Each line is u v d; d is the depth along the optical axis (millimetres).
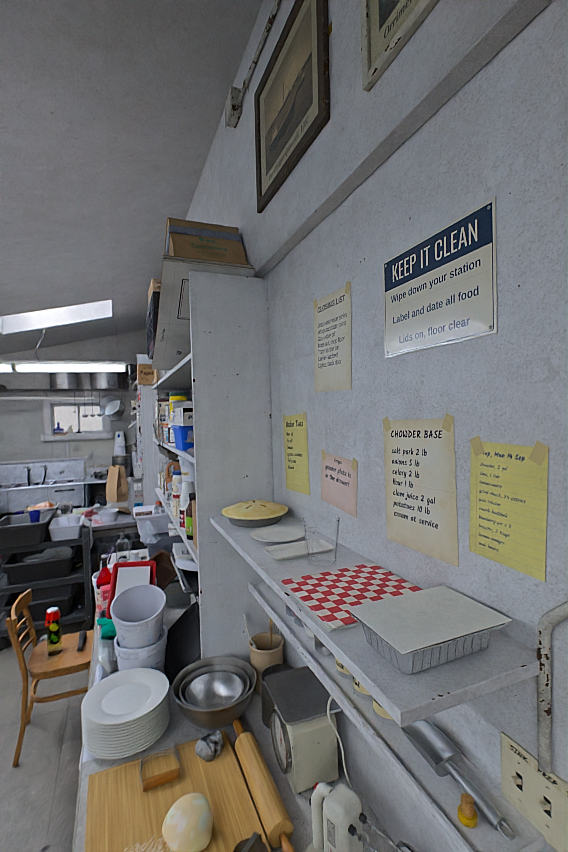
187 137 2080
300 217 1218
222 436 1567
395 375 912
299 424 1393
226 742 1264
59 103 1663
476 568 724
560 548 584
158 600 1616
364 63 864
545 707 596
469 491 732
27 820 1860
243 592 1609
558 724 596
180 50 1556
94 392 6394
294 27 1191
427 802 665
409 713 510
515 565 650
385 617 636
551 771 600
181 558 1870
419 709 516
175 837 940
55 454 6204
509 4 574
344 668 990
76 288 3902
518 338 633
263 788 1061
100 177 2234
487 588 703
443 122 758
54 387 5843
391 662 590
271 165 1394
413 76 756
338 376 1140
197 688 1467
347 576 909
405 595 710
